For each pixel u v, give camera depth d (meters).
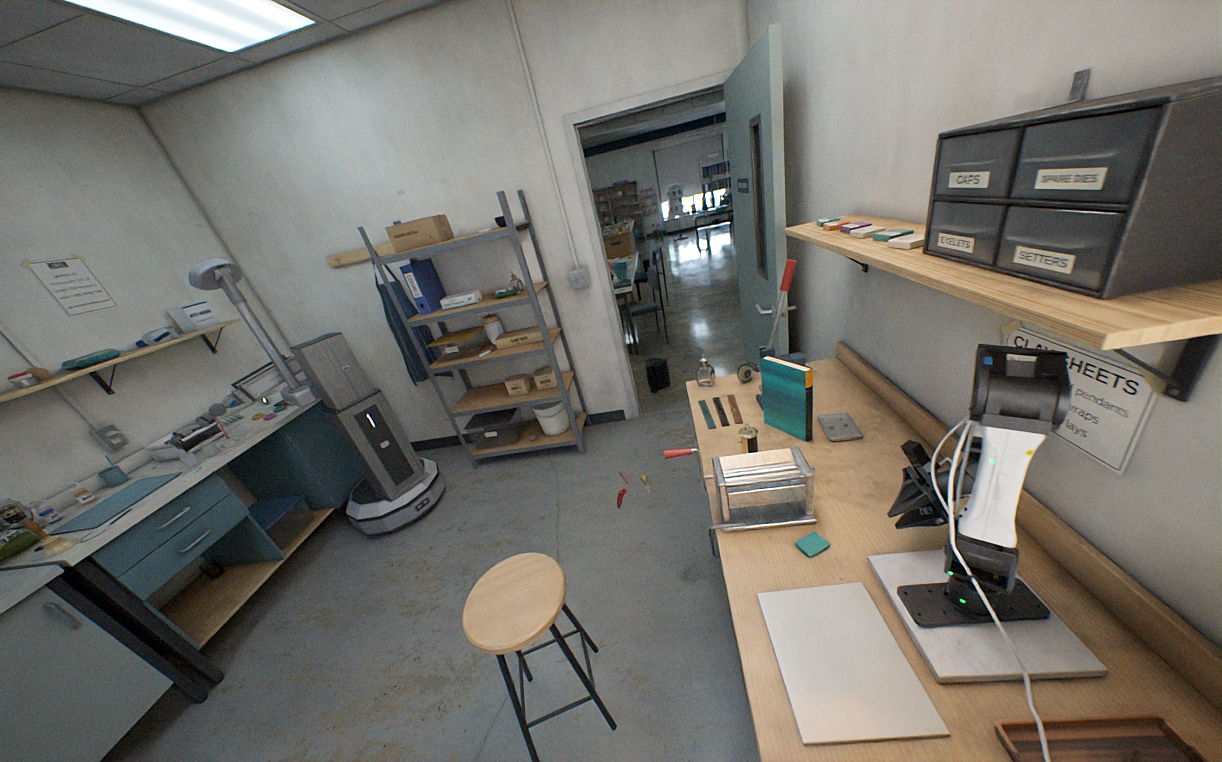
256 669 1.920
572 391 3.155
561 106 2.277
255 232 2.721
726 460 0.978
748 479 0.914
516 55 2.180
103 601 1.701
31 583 1.395
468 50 2.183
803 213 1.721
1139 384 0.567
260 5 1.787
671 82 2.194
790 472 0.908
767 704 0.631
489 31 2.139
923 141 0.922
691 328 4.813
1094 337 0.409
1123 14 0.519
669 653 1.581
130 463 2.120
